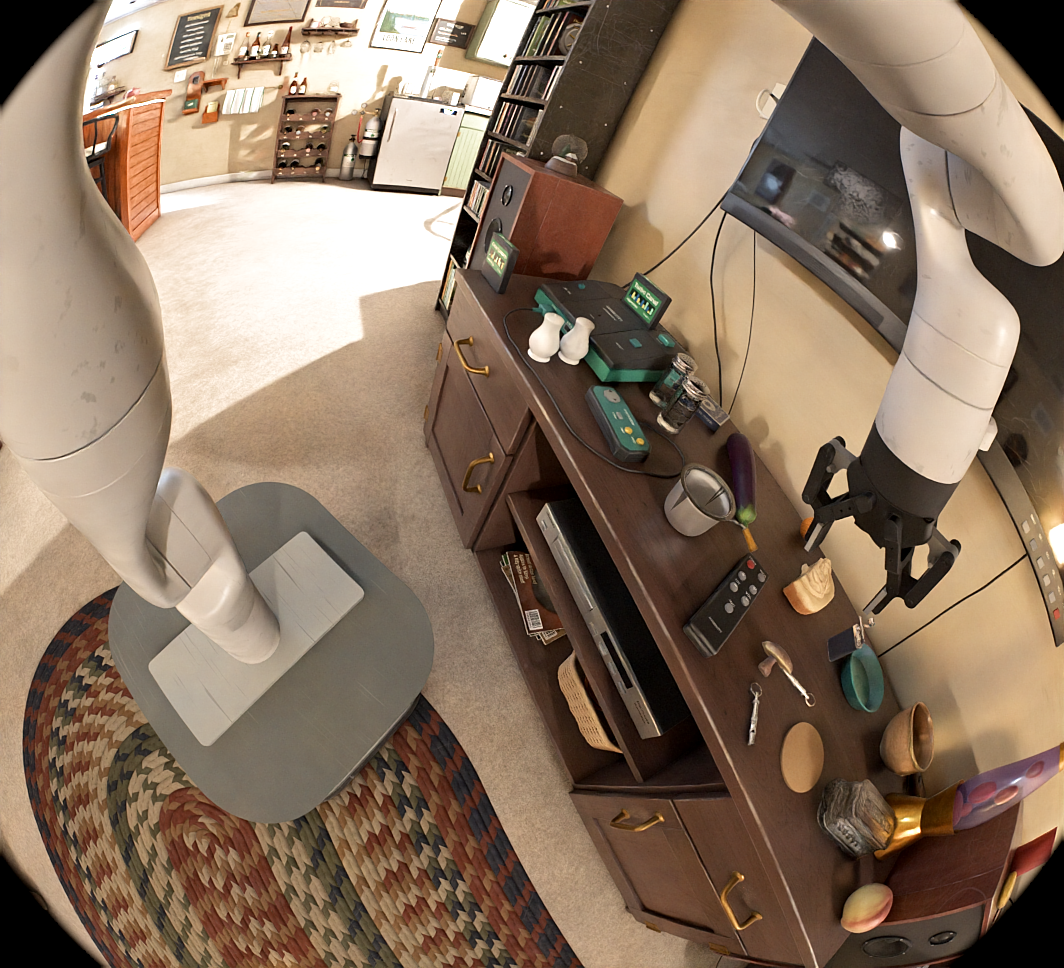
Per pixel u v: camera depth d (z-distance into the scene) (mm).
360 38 1710
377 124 2207
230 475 898
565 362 663
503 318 692
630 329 691
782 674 410
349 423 1143
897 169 285
